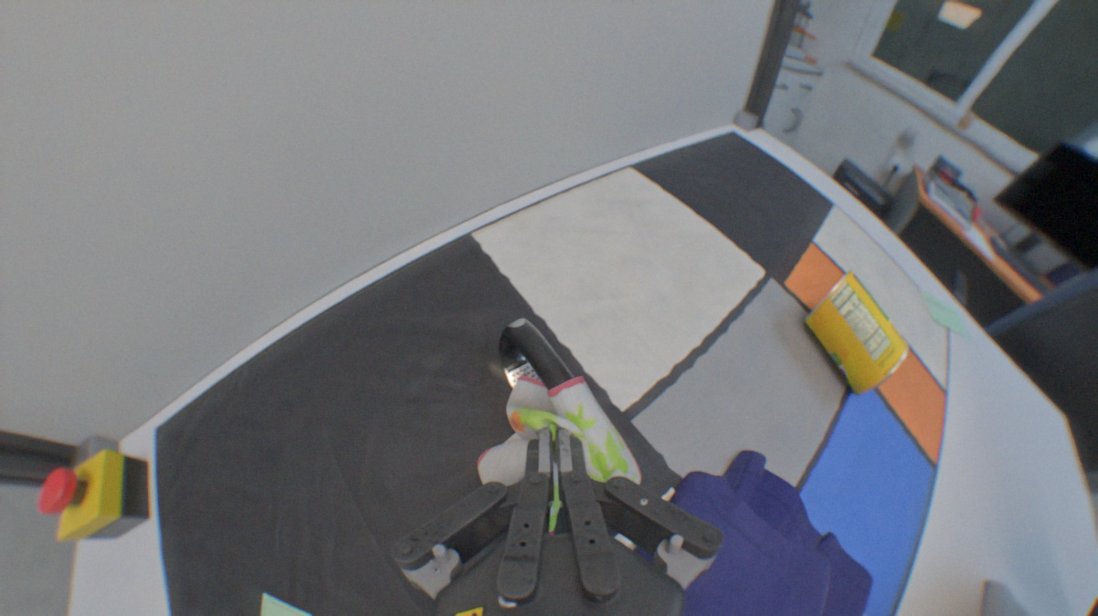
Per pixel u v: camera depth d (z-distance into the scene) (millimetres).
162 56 73
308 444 205
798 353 253
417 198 292
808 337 263
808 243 346
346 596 137
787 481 169
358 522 175
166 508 136
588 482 129
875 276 316
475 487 198
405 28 171
